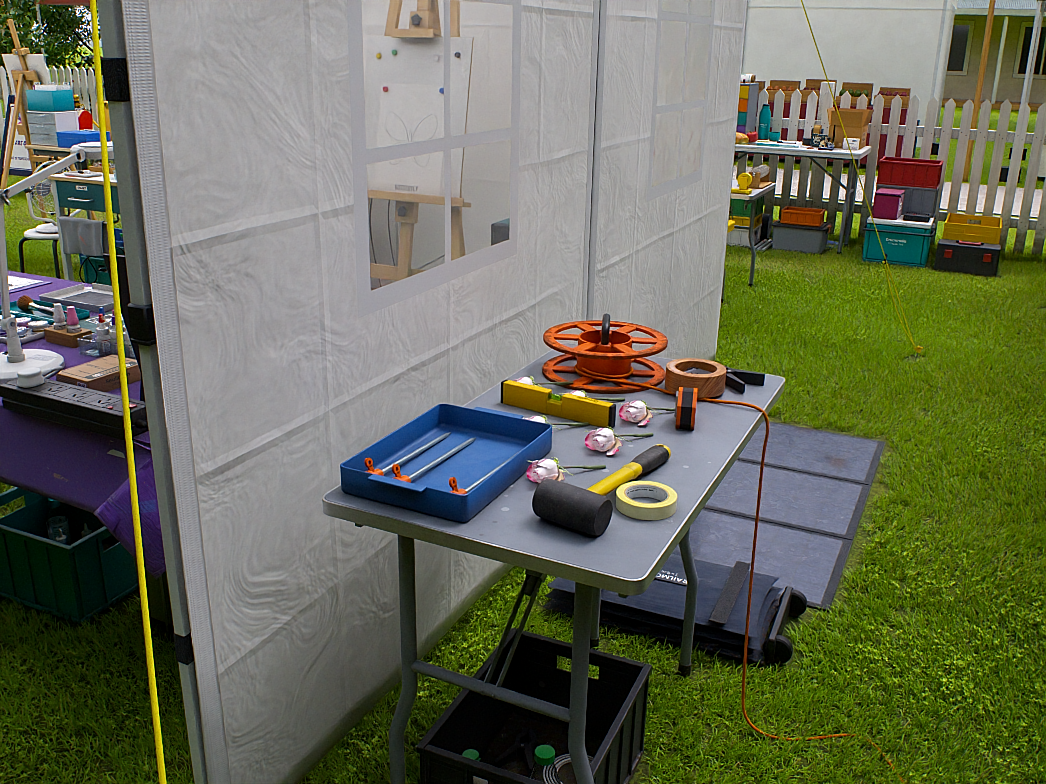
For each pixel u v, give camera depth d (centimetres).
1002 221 664.8
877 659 225.8
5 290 180.0
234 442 141.3
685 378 181.2
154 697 73.1
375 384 173.2
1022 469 324.2
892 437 352.1
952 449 346.4
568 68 225.2
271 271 142.4
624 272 283.9
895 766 189.9
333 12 145.1
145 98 116.0
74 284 250.4
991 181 660.5
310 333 153.5
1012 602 244.4
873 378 420.2
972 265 614.7
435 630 211.3
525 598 248.9
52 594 232.7
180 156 122.7
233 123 130.1
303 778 186.1
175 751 189.6
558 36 217.3
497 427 162.2
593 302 265.0
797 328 493.1
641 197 287.0
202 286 130.2
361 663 184.9
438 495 134.0
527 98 208.4
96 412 154.3
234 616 148.0
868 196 699.5
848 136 653.4
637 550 127.8
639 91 270.5
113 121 115.7
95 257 456.2
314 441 159.3
